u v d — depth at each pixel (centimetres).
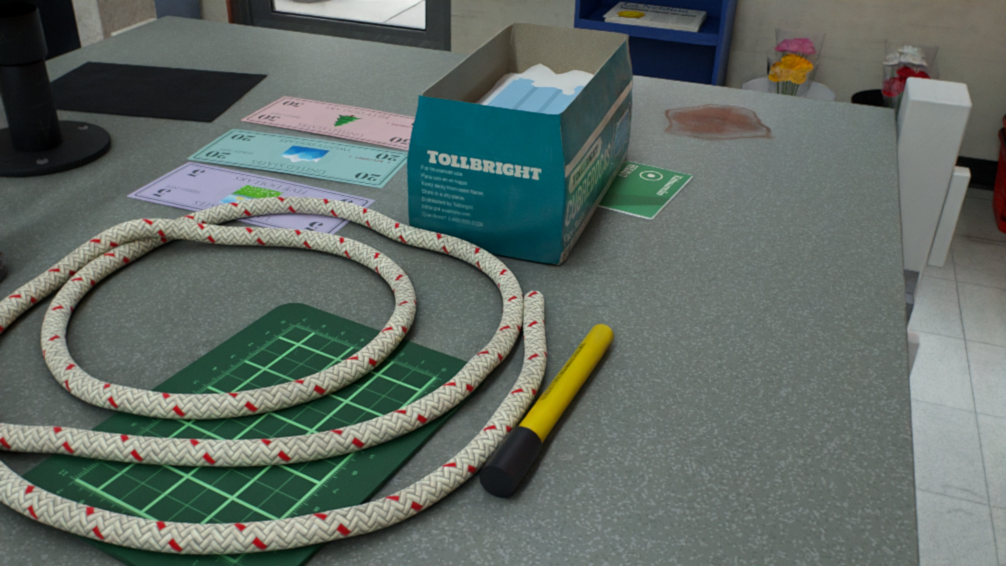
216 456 39.7
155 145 71.9
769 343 50.5
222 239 57.5
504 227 56.8
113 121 76.0
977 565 165.0
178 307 52.0
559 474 41.0
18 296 50.4
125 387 43.2
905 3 288.7
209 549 35.5
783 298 54.6
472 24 338.0
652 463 41.8
